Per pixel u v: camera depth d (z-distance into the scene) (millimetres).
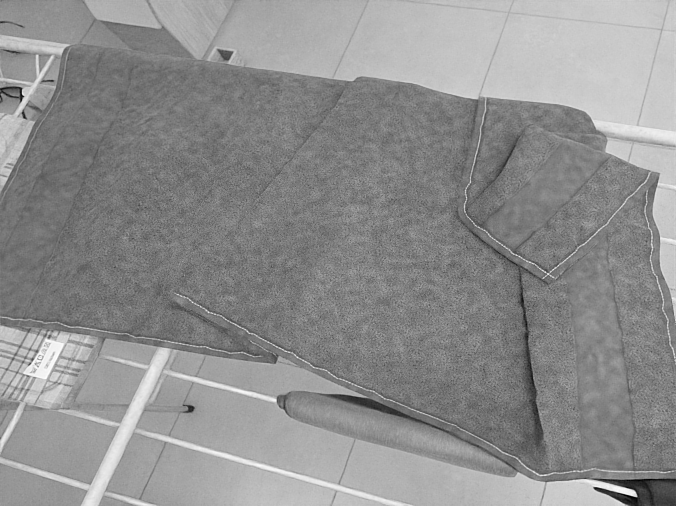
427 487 1285
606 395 444
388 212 522
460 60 1680
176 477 1354
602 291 467
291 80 567
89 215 527
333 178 530
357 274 498
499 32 1699
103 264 501
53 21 1920
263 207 519
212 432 1382
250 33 1806
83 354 488
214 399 1410
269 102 551
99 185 540
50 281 508
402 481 1295
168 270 510
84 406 953
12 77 1853
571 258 470
